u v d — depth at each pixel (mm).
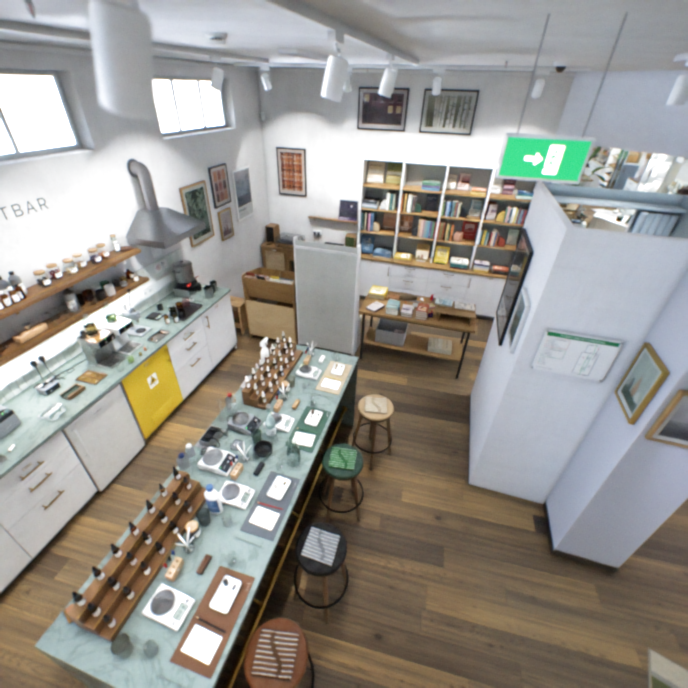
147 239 3625
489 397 3291
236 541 2059
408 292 6036
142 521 1991
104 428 3152
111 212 3486
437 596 2681
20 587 2669
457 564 2865
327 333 4880
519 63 3301
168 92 4055
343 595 2467
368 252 6061
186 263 4244
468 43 1976
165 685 1562
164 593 1800
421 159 5171
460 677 2315
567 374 2526
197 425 3966
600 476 2448
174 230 3759
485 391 3541
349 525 3100
